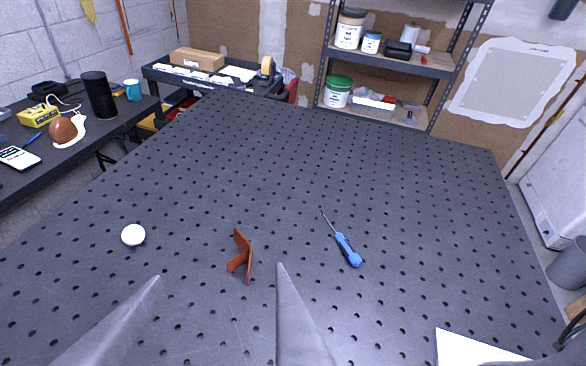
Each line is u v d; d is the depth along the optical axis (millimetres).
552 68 2013
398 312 656
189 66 1824
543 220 2112
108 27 1862
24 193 1035
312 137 1182
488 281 741
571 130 2092
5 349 530
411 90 2383
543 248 2045
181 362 541
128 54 2071
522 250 831
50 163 1129
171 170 946
